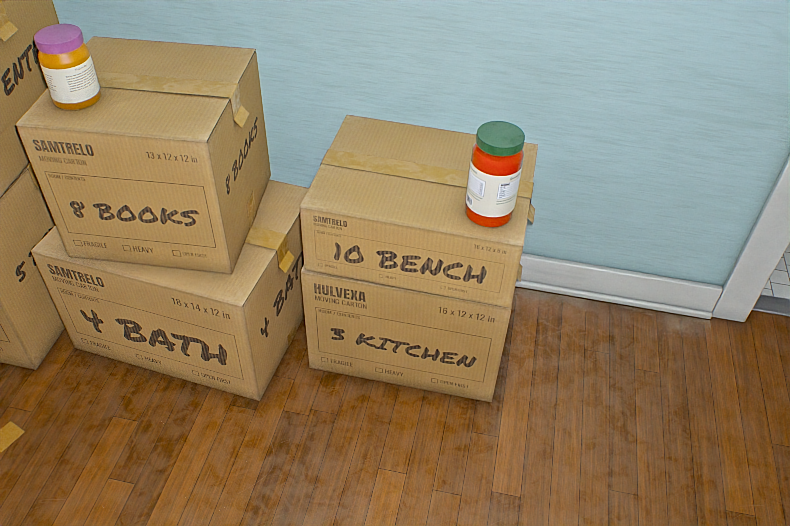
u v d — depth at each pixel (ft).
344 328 4.889
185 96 4.137
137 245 4.451
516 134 3.847
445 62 4.762
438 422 5.003
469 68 4.756
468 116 5.013
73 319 5.072
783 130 4.592
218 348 4.760
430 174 4.466
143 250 4.476
